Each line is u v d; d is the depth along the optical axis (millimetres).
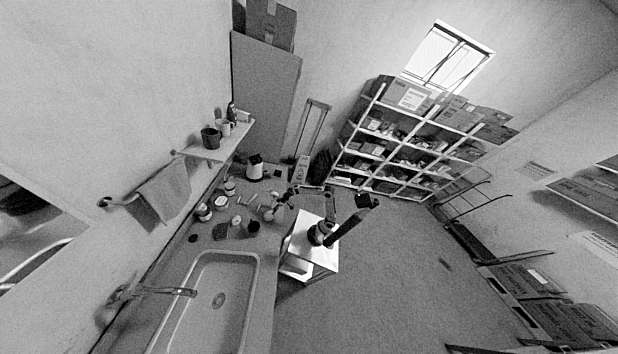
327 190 751
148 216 520
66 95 268
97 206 356
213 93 769
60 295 324
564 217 1955
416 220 2769
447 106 1782
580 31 1606
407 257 2040
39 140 249
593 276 1714
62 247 300
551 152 2152
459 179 3142
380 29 1578
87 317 391
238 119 999
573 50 1723
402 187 2861
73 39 261
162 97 469
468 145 2320
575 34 1623
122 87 353
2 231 226
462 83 2018
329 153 2488
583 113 1983
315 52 1711
